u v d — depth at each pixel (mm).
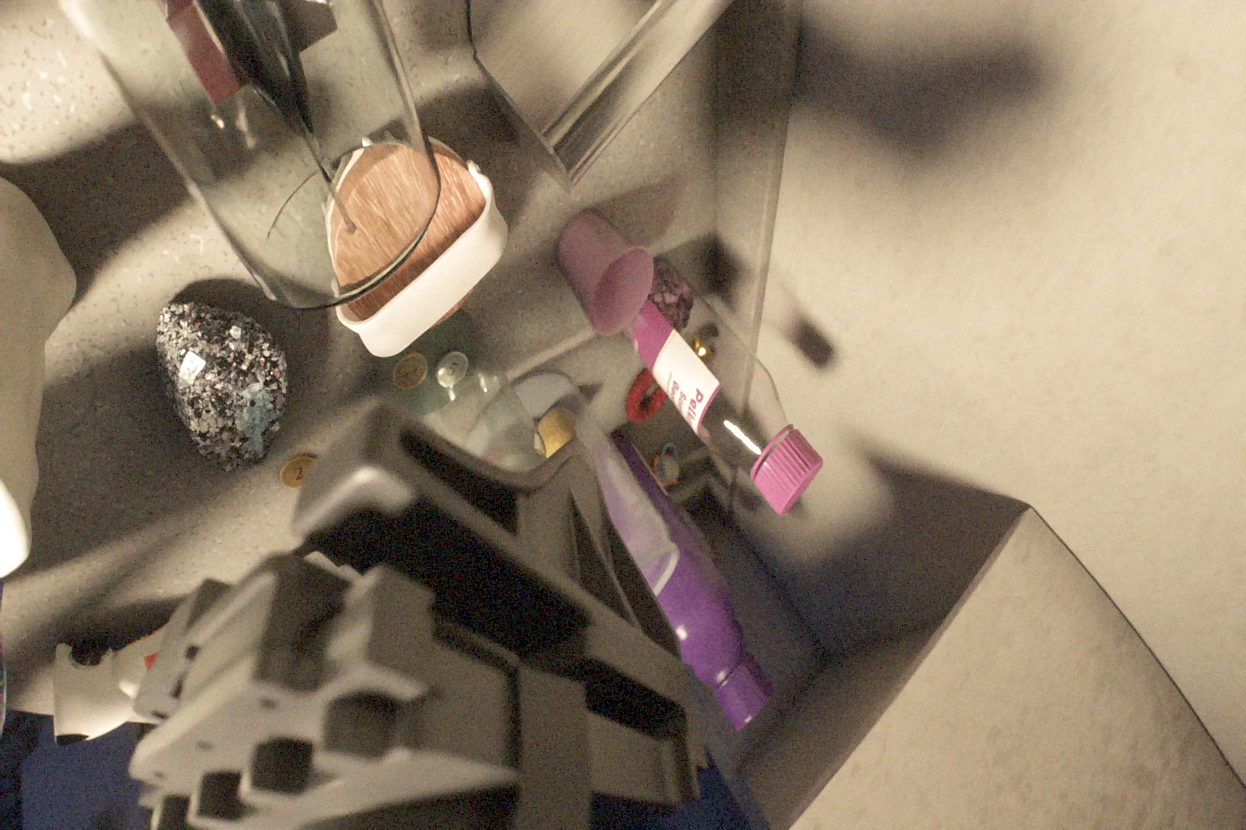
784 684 897
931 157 247
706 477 955
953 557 404
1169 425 187
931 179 253
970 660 273
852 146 291
